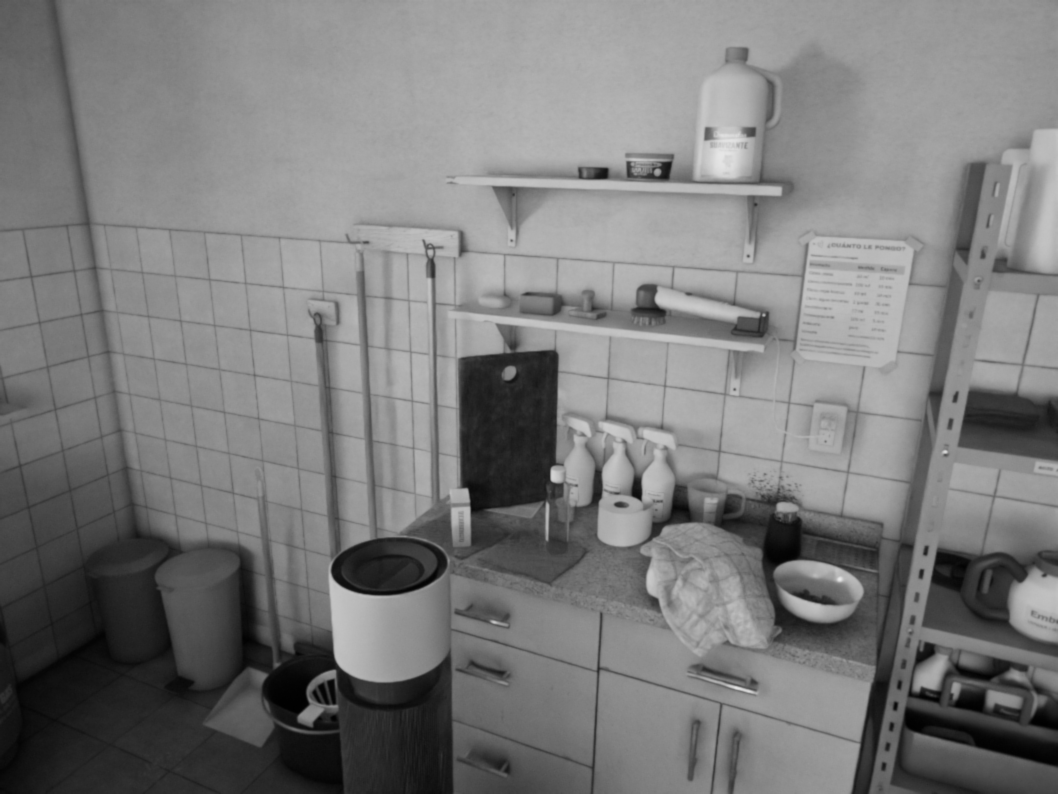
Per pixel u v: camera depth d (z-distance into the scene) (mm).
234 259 2404
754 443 1883
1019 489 1670
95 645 2834
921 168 1585
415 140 2040
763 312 1790
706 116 1583
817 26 1592
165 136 2388
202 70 2262
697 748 1625
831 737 1491
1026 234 1272
